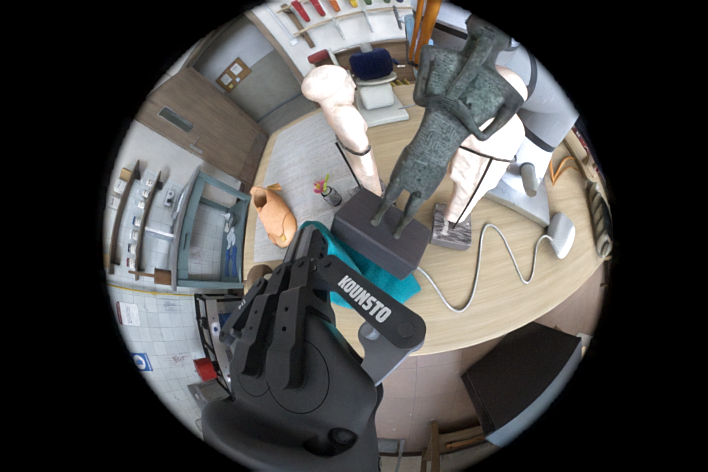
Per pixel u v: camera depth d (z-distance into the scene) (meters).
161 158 0.452
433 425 0.449
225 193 1.468
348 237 0.156
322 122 0.307
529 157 0.083
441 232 0.157
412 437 0.466
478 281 0.150
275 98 2.055
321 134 0.293
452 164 0.094
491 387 0.303
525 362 0.242
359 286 0.056
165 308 0.496
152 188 0.389
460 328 0.144
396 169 0.092
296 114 1.849
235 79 1.131
